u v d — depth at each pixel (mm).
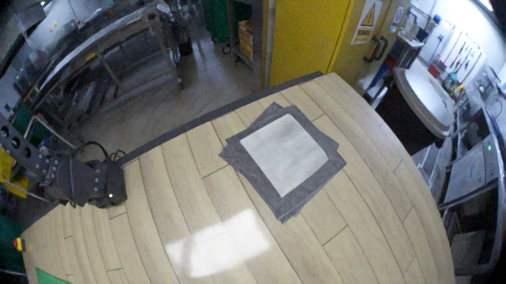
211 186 305
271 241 250
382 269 183
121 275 193
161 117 1375
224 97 1457
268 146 328
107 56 2465
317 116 383
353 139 346
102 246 220
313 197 286
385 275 173
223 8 1287
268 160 313
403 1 348
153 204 285
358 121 373
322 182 293
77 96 1177
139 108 1459
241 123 378
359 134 353
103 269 189
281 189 283
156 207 282
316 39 580
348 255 218
